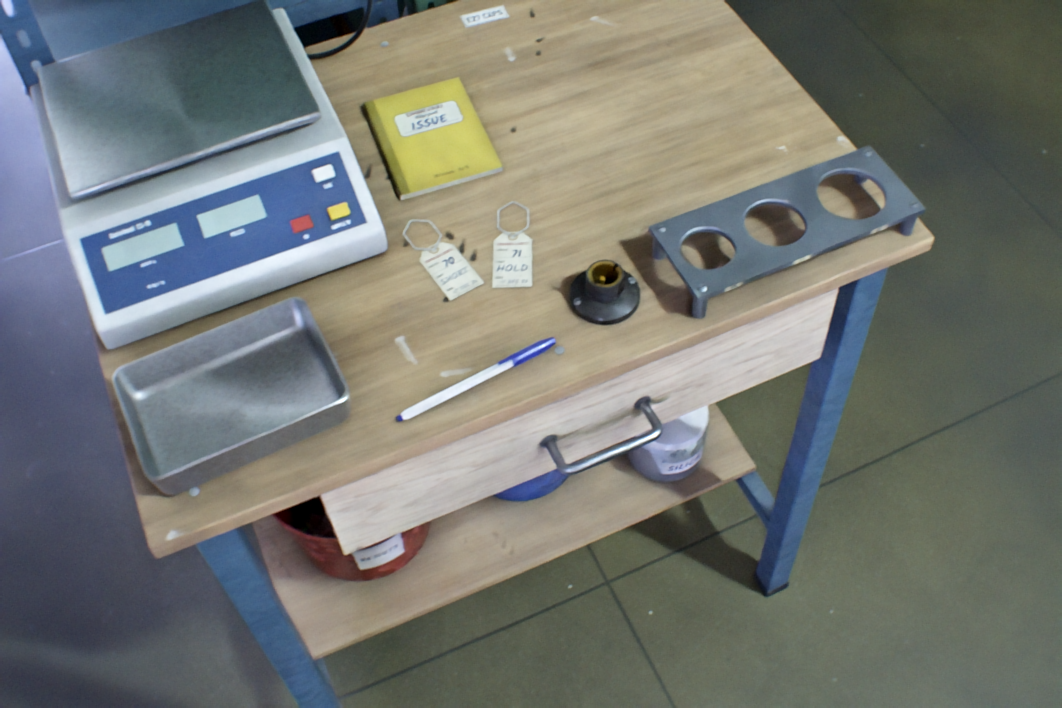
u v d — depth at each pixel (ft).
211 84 3.476
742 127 3.802
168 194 3.297
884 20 8.198
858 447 6.033
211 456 2.914
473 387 3.187
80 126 3.376
